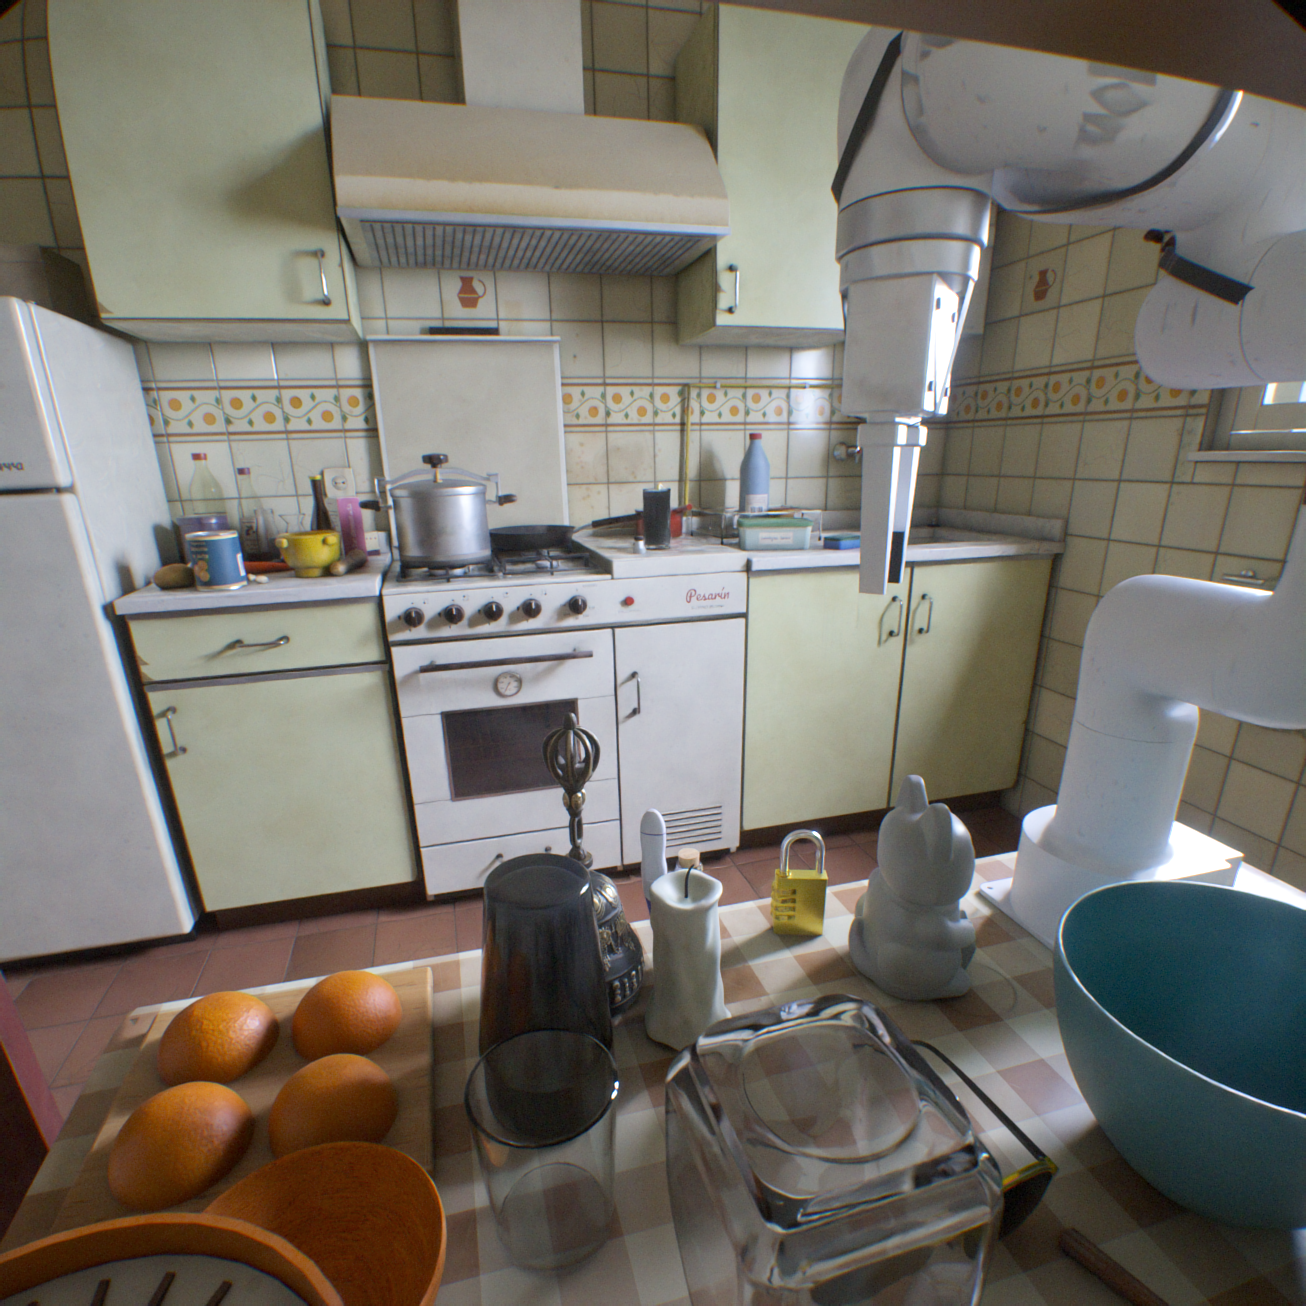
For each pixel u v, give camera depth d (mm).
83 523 1457
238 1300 199
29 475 1378
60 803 1587
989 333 2245
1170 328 443
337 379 1979
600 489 2261
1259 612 420
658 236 1698
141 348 1839
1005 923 603
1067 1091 442
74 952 1772
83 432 1496
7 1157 701
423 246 1723
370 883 1875
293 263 1608
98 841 1635
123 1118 421
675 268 2010
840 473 2448
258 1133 410
